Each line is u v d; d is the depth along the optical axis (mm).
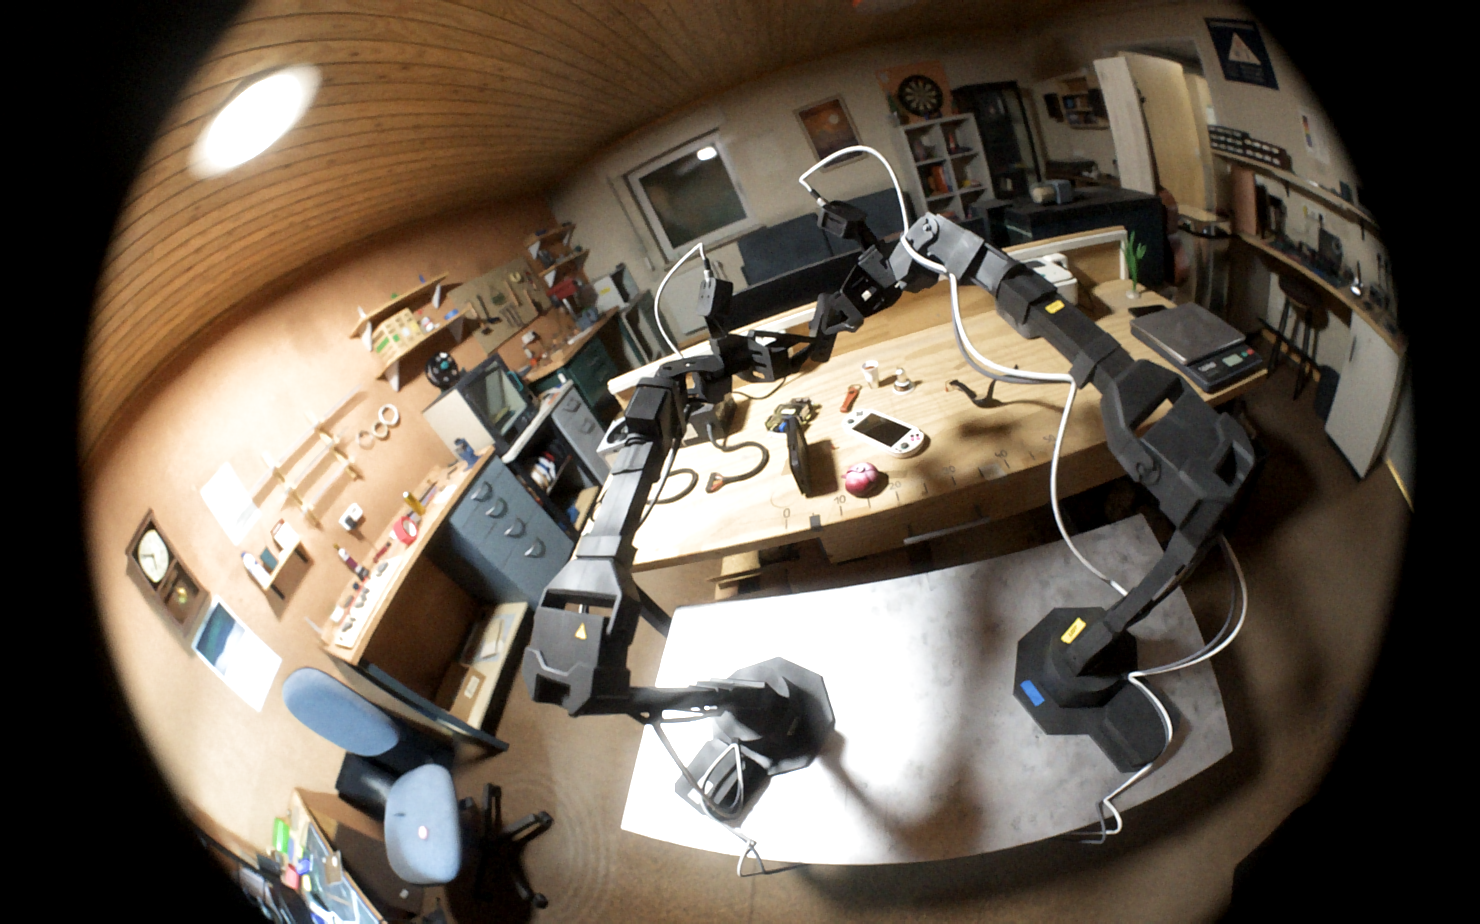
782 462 817
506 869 763
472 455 1730
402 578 1193
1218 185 910
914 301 964
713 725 584
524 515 1975
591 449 2632
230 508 730
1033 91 2414
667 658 737
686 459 973
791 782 472
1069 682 352
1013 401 669
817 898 640
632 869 826
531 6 707
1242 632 515
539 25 853
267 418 993
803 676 602
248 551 785
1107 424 223
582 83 1609
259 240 662
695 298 4168
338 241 1325
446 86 885
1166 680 306
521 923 616
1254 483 564
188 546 455
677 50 1682
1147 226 749
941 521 665
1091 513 941
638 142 3234
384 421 1674
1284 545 523
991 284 310
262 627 743
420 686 1443
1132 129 644
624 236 3871
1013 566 592
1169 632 351
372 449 1598
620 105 2269
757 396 1077
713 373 472
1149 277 846
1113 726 290
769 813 441
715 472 859
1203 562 774
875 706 522
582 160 3281
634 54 1518
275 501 986
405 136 1008
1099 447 513
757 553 1512
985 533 1127
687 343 4603
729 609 780
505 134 1708
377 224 1568
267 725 546
